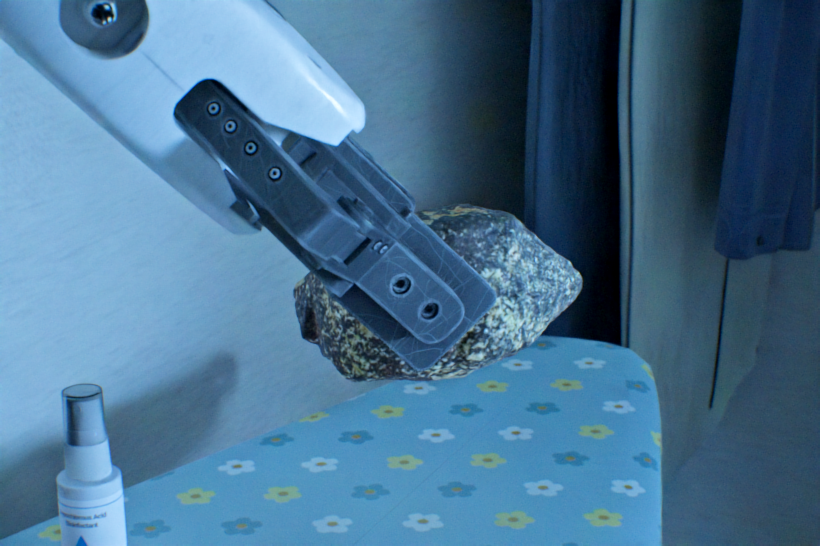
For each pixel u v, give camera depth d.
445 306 0.441
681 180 1.516
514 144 1.771
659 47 1.440
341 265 0.410
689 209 1.540
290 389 1.367
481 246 0.463
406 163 1.523
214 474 0.925
